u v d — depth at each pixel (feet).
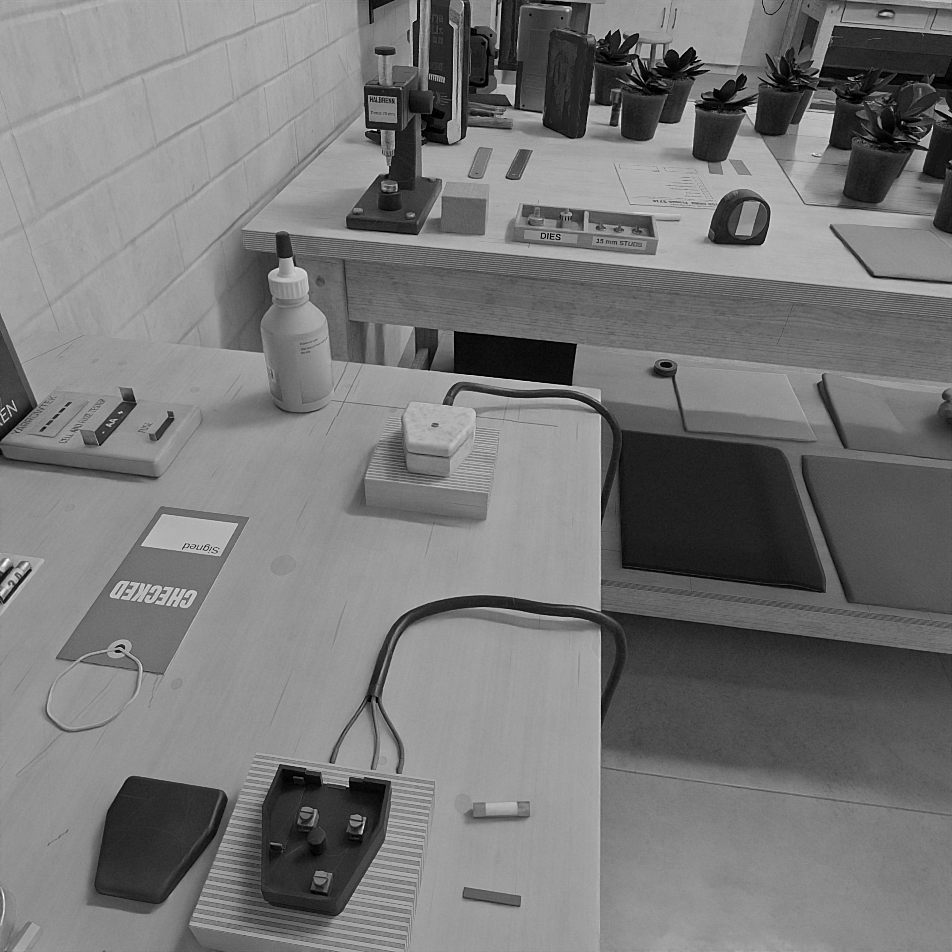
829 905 3.704
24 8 1.947
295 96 3.946
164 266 2.827
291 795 0.970
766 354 3.406
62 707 1.160
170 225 2.834
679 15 19.754
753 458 5.453
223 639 1.277
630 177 3.908
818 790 4.186
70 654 1.233
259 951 0.887
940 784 4.241
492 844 1.025
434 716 1.178
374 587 1.385
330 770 1.021
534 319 3.451
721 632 5.057
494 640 1.301
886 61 21.346
